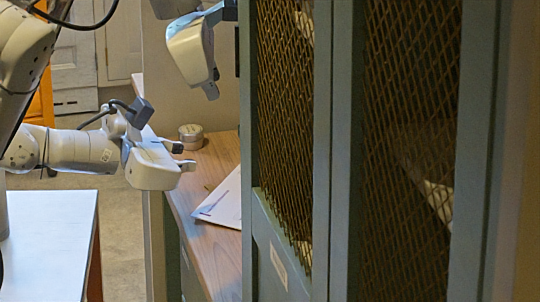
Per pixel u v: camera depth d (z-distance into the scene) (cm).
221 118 276.8
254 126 179.3
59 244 264.0
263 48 172.5
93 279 287.6
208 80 197.6
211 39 210.0
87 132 235.1
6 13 178.5
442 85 140.4
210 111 275.9
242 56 180.0
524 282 81.8
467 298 105.6
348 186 136.4
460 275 106.8
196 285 234.1
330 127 141.4
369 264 134.8
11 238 266.8
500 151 97.3
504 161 82.0
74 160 232.0
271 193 175.3
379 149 129.1
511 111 80.3
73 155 231.7
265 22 170.3
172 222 278.8
